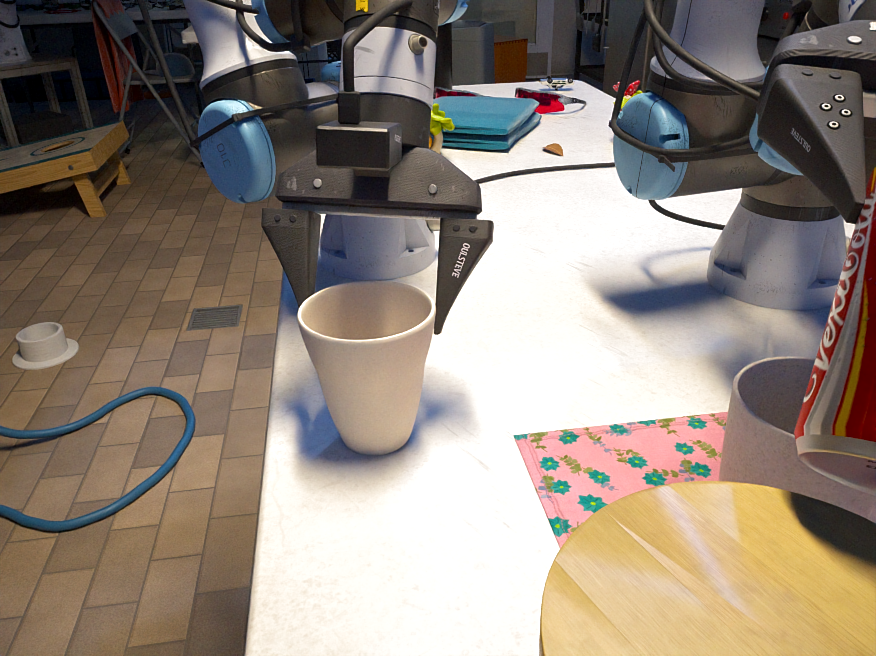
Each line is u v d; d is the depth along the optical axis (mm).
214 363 2074
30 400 1927
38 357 2082
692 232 858
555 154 1178
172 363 2079
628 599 216
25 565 1411
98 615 1301
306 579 406
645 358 607
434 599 391
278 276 2603
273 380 594
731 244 704
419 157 468
